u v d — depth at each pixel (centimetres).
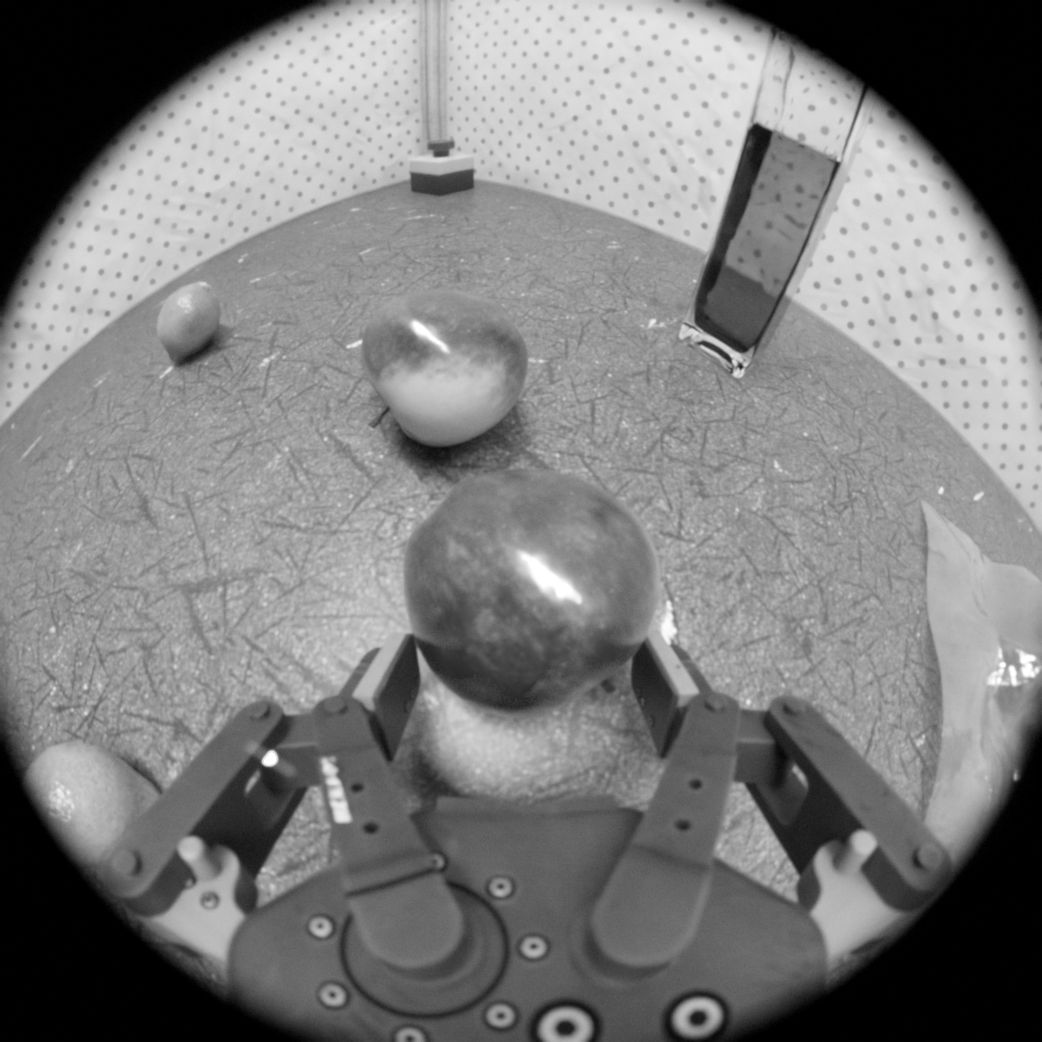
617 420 22.1
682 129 28.3
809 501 20.3
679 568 17.7
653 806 5.0
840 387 27.0
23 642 12.1
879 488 21.5
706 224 35.6
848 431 24.1
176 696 13.0
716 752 6.0
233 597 15.7
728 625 16.4
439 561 10.2
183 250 32.7
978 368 21.8
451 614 9.6
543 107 34.8
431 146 39.4
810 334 31.2
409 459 20.0
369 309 27.3
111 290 27.6
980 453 25.9
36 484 17.9
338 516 18.1
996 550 19.7
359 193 46.6
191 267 35.2
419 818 5.5
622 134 32.8
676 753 6.1
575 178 41.2
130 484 18.4
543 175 43.5
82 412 22.0
